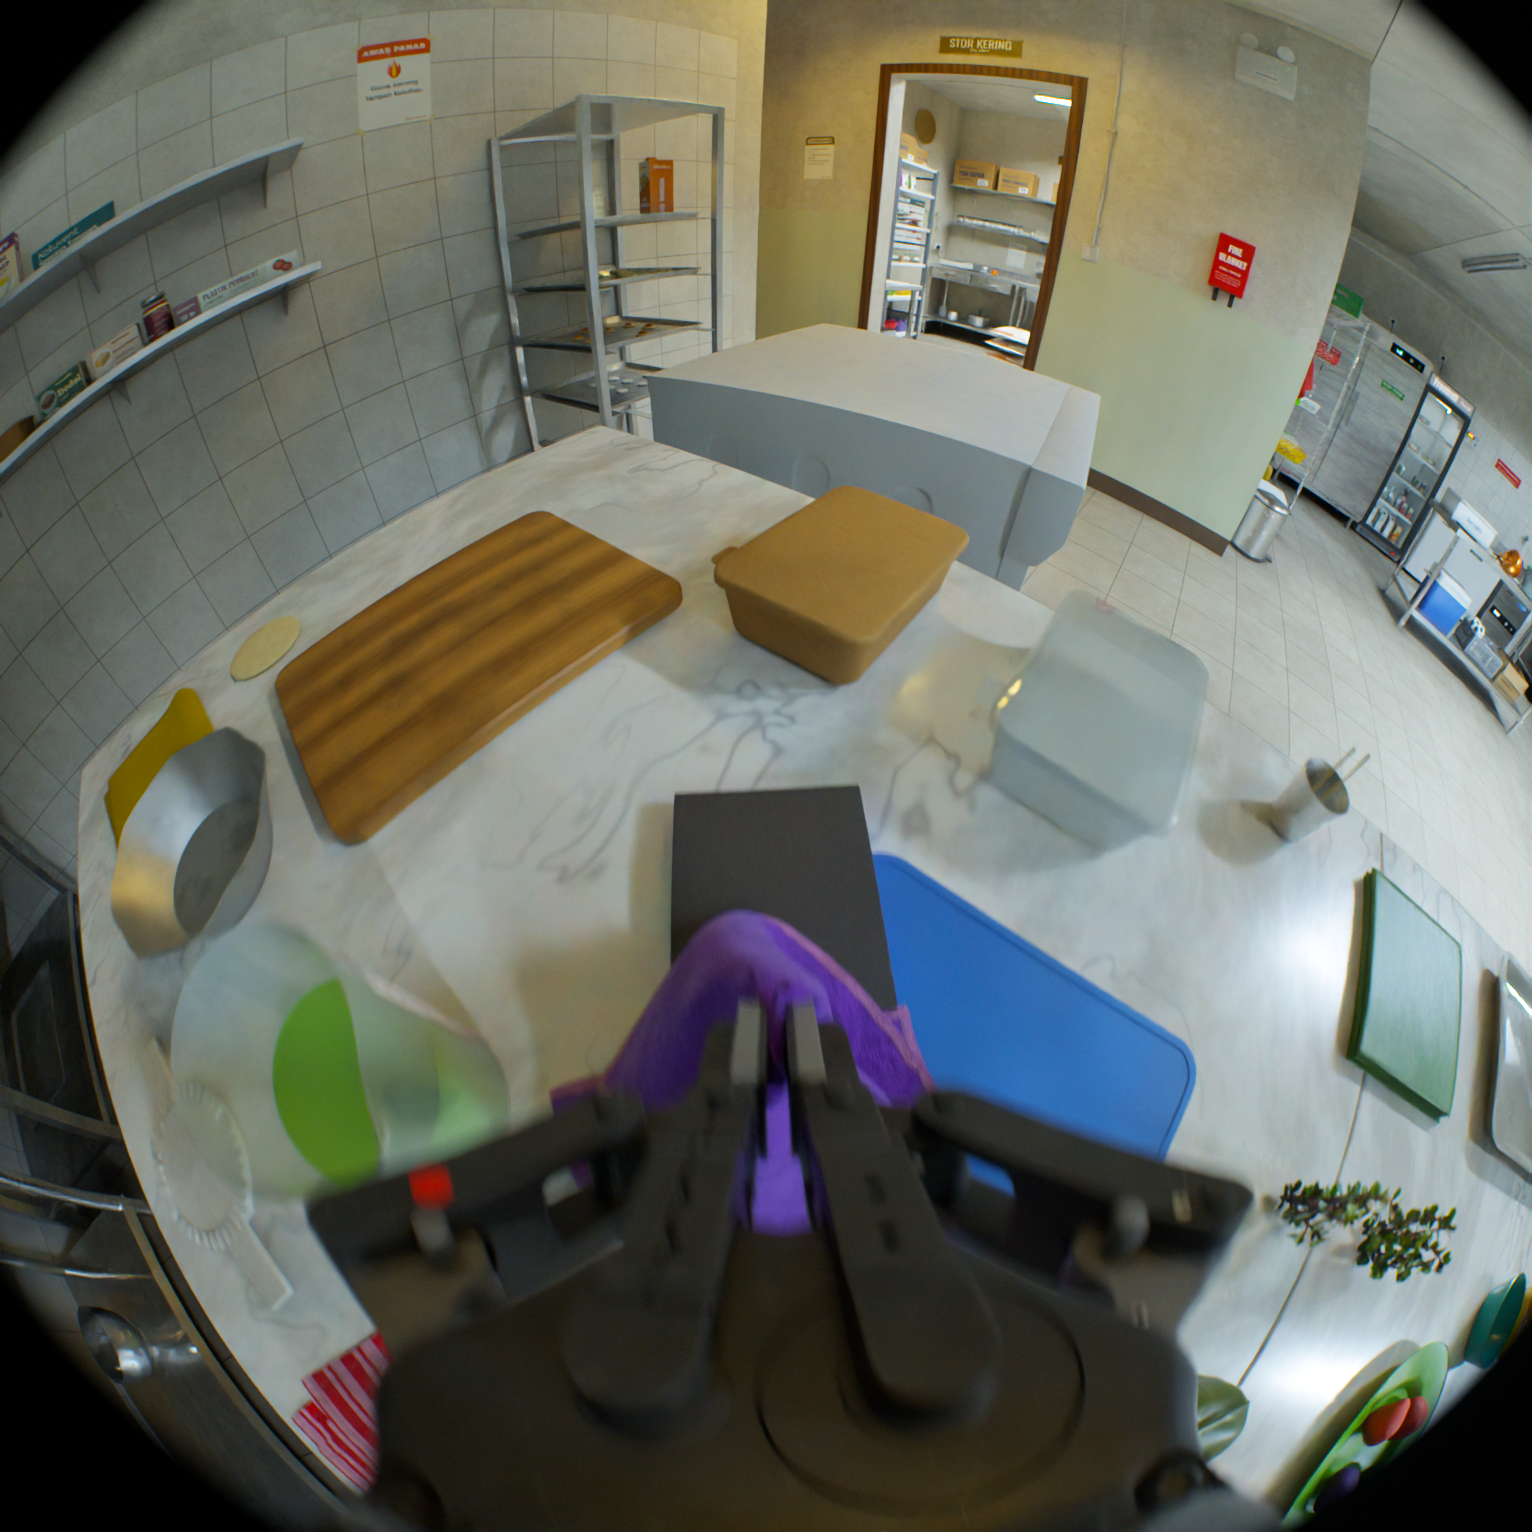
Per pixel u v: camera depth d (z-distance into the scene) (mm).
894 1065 200
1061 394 818
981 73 1283
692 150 1260
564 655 349
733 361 775
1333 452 2916
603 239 1319
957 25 1095
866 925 241
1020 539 621
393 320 1010
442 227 923
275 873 242
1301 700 1599
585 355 1582
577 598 388
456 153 777
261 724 314
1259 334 1464
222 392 727
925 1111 74
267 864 239
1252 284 1329
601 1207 66
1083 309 1984
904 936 252
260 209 493
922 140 3309
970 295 5022
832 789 290
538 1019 216
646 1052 173
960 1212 65
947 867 277
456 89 610
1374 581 2575
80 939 684
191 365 609
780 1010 116
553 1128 66
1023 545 625
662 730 329
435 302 1071
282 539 1096
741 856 263
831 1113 75
